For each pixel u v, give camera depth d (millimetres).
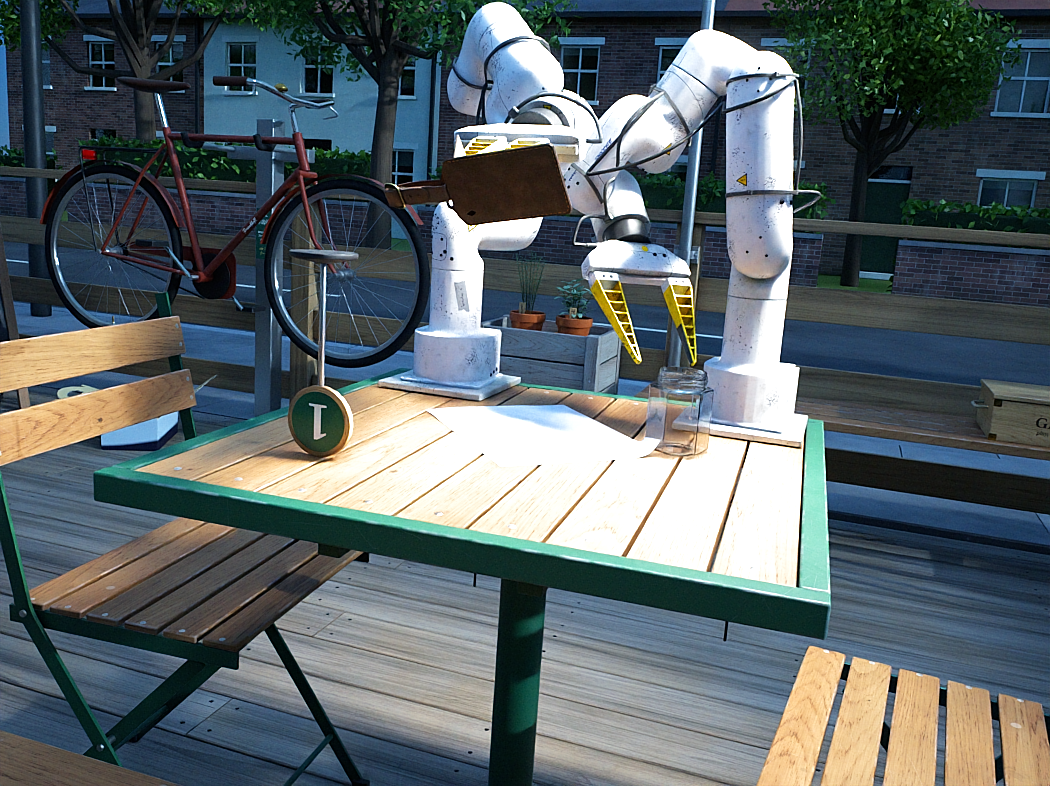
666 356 3282
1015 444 2556
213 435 1044
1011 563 2903
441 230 1344
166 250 3390
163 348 1490
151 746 1662
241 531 1498
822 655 1202
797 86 1076
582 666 2063
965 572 2799
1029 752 1007
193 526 1506
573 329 3115
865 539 3035
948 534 2790
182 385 1525
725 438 1201
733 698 1967
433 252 1369
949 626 2404
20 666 1901
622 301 1157
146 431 3459
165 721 1742
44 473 3139
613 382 3286
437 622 2228
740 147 1090
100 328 1360
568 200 791
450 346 1350
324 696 1866
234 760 1637
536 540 786
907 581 2695
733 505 920
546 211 805
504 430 1160
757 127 1077
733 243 1120
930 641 2307
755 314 1208
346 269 3279
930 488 3085
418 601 2337
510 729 1161
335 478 919
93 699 1799
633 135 1181
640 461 1060
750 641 2239
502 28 1190
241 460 964
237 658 1131
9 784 851
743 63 1086
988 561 2907
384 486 905
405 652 2069
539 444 1104
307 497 856
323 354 969
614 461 1079
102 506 2861
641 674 2043
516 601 1128
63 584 1259
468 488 916
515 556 764
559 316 3194
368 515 816
